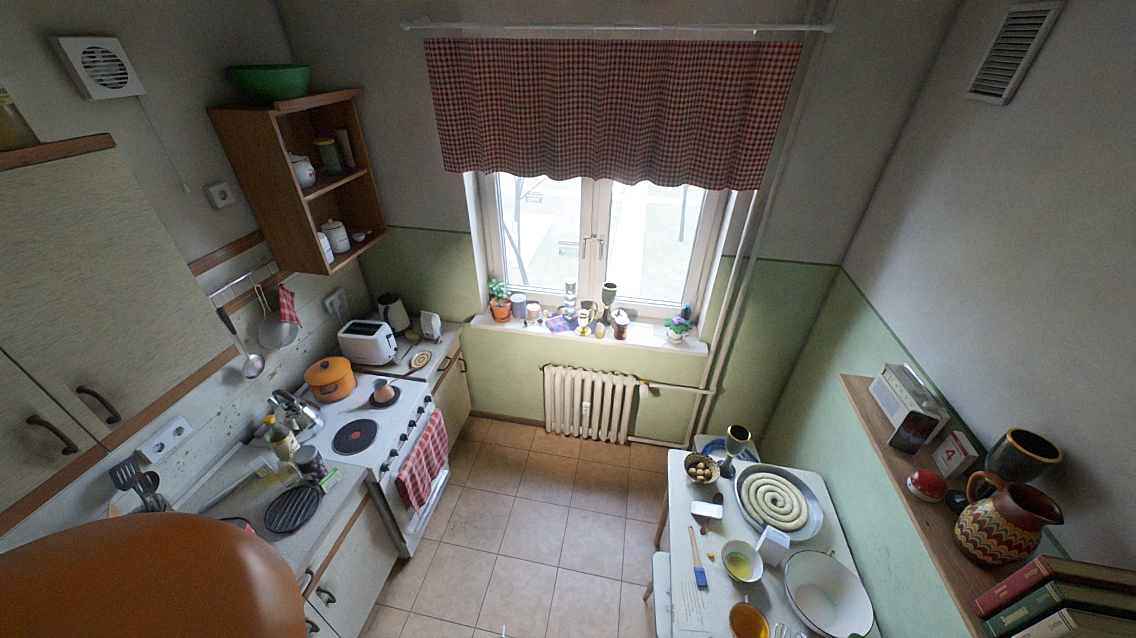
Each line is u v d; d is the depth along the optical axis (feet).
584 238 6.986
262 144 4.832
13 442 2.815
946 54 4.285
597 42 4.653
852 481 5.057
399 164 6.390
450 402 8.160
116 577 0.851
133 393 3.481
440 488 7.464
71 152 2.924
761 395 7.629
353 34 5.453
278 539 4.570
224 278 5.148
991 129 3.616
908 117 4.791
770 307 6.558
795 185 5.459
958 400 3.632
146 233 3.441
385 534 6.274
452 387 8.173
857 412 4.064
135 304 3.421
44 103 3.462
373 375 6.837
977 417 3.422
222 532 1.057
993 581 2.795
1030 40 3.301
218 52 4.791
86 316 3.119
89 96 3.676
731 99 4.691
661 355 7.547
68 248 2.976
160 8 4.187
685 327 6.954
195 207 4.737
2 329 2.705
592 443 9.016
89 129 3.760
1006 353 3.231
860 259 5.452
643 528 7.478
